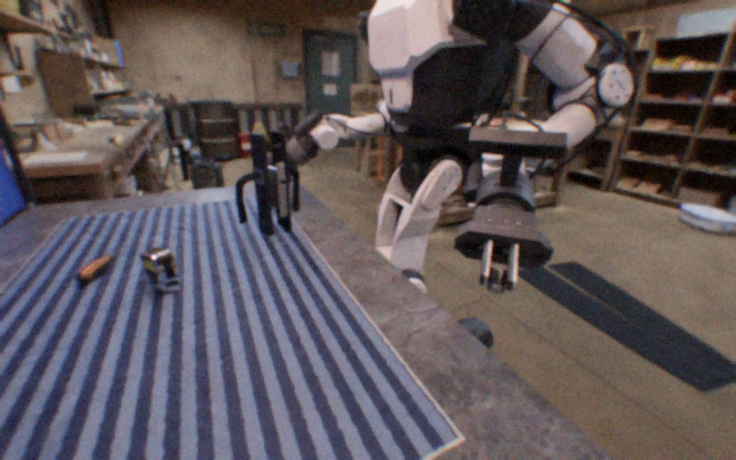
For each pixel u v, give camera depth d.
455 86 0.740
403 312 0.617
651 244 2.771
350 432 0.399
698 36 3.308
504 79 0.806
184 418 0.411
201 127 5.147
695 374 1.479
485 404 0.439
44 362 0.489
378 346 0.533
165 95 5.246
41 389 0.446
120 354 0.506
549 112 0.708
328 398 0.442
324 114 6.500
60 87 2.686
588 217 3.344
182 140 5.506
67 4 3.493
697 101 3.334
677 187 3.598
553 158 0.455
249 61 5.616
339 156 6.074
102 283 0.685
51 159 1.385
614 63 0.601
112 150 1.618
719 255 2.605
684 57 3.468
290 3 5.607
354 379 0.472
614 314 1.870
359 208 3.457
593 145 4.664
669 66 3.487
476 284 2.142
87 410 0.419
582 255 2.557
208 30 5.220
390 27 0.727
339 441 0.389
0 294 0.643
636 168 4.236
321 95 6.352
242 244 0.867
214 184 3.903
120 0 4.653
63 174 1.305
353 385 0.462
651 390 1.401
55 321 0.573
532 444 0.391
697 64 3.393
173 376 0.470
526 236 0.438
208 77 5.426
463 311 1.877
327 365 0.495
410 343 0.542
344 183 4.354
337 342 0.540
